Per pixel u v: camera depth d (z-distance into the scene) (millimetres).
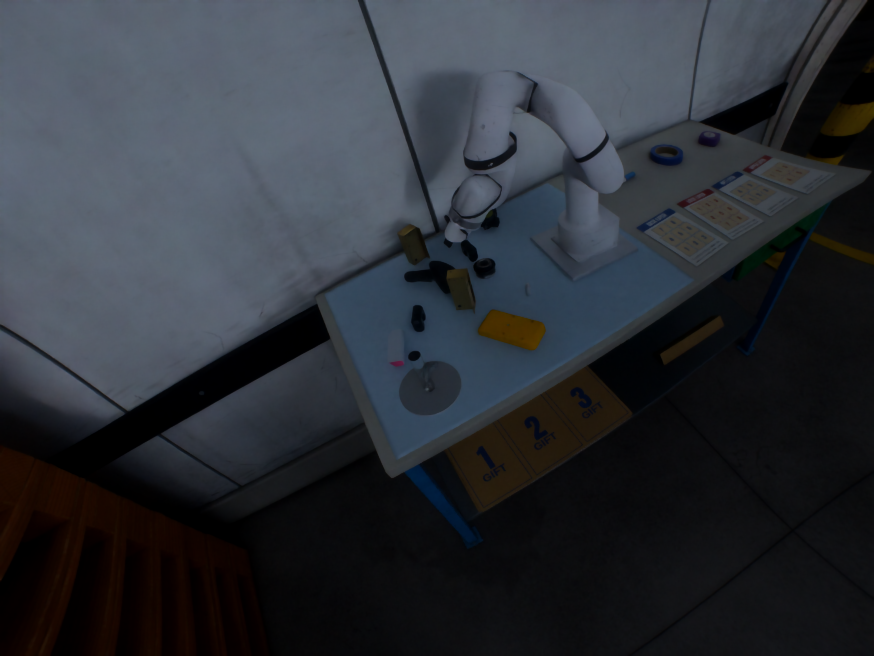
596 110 1189
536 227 1129
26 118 642
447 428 802
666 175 1144
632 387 1449
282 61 777
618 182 756
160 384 1166
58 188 727
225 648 1142
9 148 657
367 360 974
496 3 860
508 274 1035
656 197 1086
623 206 1095
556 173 1297
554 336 874
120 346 1025
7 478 809
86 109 669
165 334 1072
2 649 728
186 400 1216
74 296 880
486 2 850
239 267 1054
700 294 1618
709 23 1122
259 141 872
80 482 989
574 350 837
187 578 1187
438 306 1027
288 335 1236
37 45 596
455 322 978
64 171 714
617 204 1108
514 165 809
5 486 797
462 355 909
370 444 1778
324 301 1165
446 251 1162
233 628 1279
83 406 1079
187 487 1518
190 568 1306
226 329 1156
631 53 1090
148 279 953
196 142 808
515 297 978
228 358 1192
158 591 1034
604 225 934
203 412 1313
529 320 881
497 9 871
